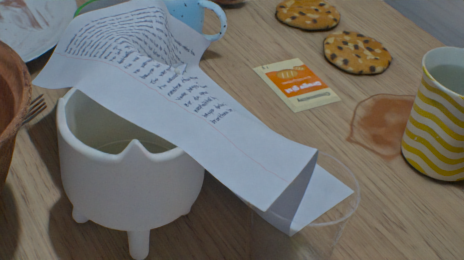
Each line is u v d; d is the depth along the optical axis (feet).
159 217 1.483
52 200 1.725
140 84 1.545
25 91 1.398
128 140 1.731
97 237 1.644
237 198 1.814
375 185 1.918
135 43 1.706
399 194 1.898
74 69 1.672
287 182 1.432
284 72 2.310
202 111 1.509
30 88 1.408
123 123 1.711
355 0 2.867
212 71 2.293
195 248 1.655
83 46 1.732
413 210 1.851
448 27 2.779
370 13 2.785
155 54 1.830
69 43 1.800
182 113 1.493
